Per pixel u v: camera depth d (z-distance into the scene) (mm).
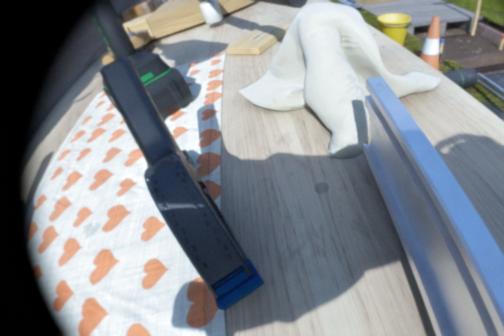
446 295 103
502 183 172
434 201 91
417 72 272
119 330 140
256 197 198
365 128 209
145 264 169
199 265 113
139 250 178
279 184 204
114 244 185
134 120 142
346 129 205
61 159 290
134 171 242
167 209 113
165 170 121
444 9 3063
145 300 152
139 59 261
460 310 92
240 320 139
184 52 480
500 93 1584
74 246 189
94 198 225
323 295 142
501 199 164
